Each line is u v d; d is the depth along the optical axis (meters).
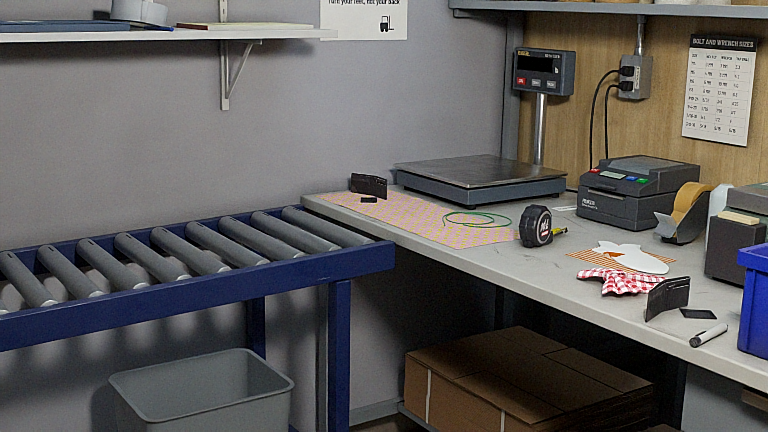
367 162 2.738
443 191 2.533
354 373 2.873
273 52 2.491
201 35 2.089
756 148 2.259
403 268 2.897
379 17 2.655
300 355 2.745
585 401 2.461
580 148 2.767
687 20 2.388
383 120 2.739
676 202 2.161
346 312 2.158
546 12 2.821
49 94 2.183
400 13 2.693
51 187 2.230
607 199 2.312
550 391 2.522
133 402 2.324
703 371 1.552
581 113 2.747
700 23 2.355
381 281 2.858
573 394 2.504
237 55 2.434
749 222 1.777
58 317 1.778
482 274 1.961
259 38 2.205
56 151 2.220
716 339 1.543
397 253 2.871
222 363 2.450
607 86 2.648
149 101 2.325
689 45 2.392
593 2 2.276
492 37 2.908
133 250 2.162
